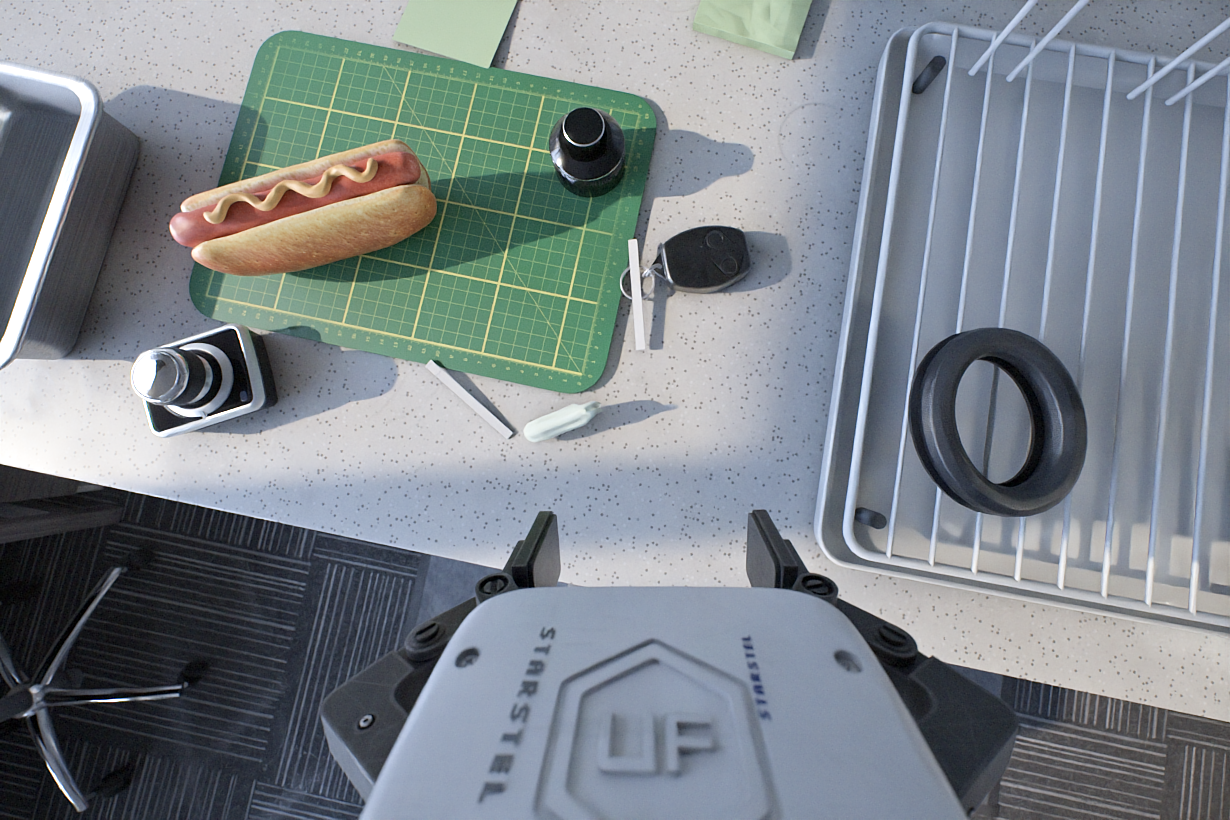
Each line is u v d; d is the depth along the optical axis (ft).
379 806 0.210
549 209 0.929
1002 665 0.851
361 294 0.920
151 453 0.911
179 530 3.867
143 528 3.873
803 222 0.929
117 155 0.921
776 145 0.944
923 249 0.907
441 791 0.212
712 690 0.260
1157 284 0.894
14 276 0.940
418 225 0.859
